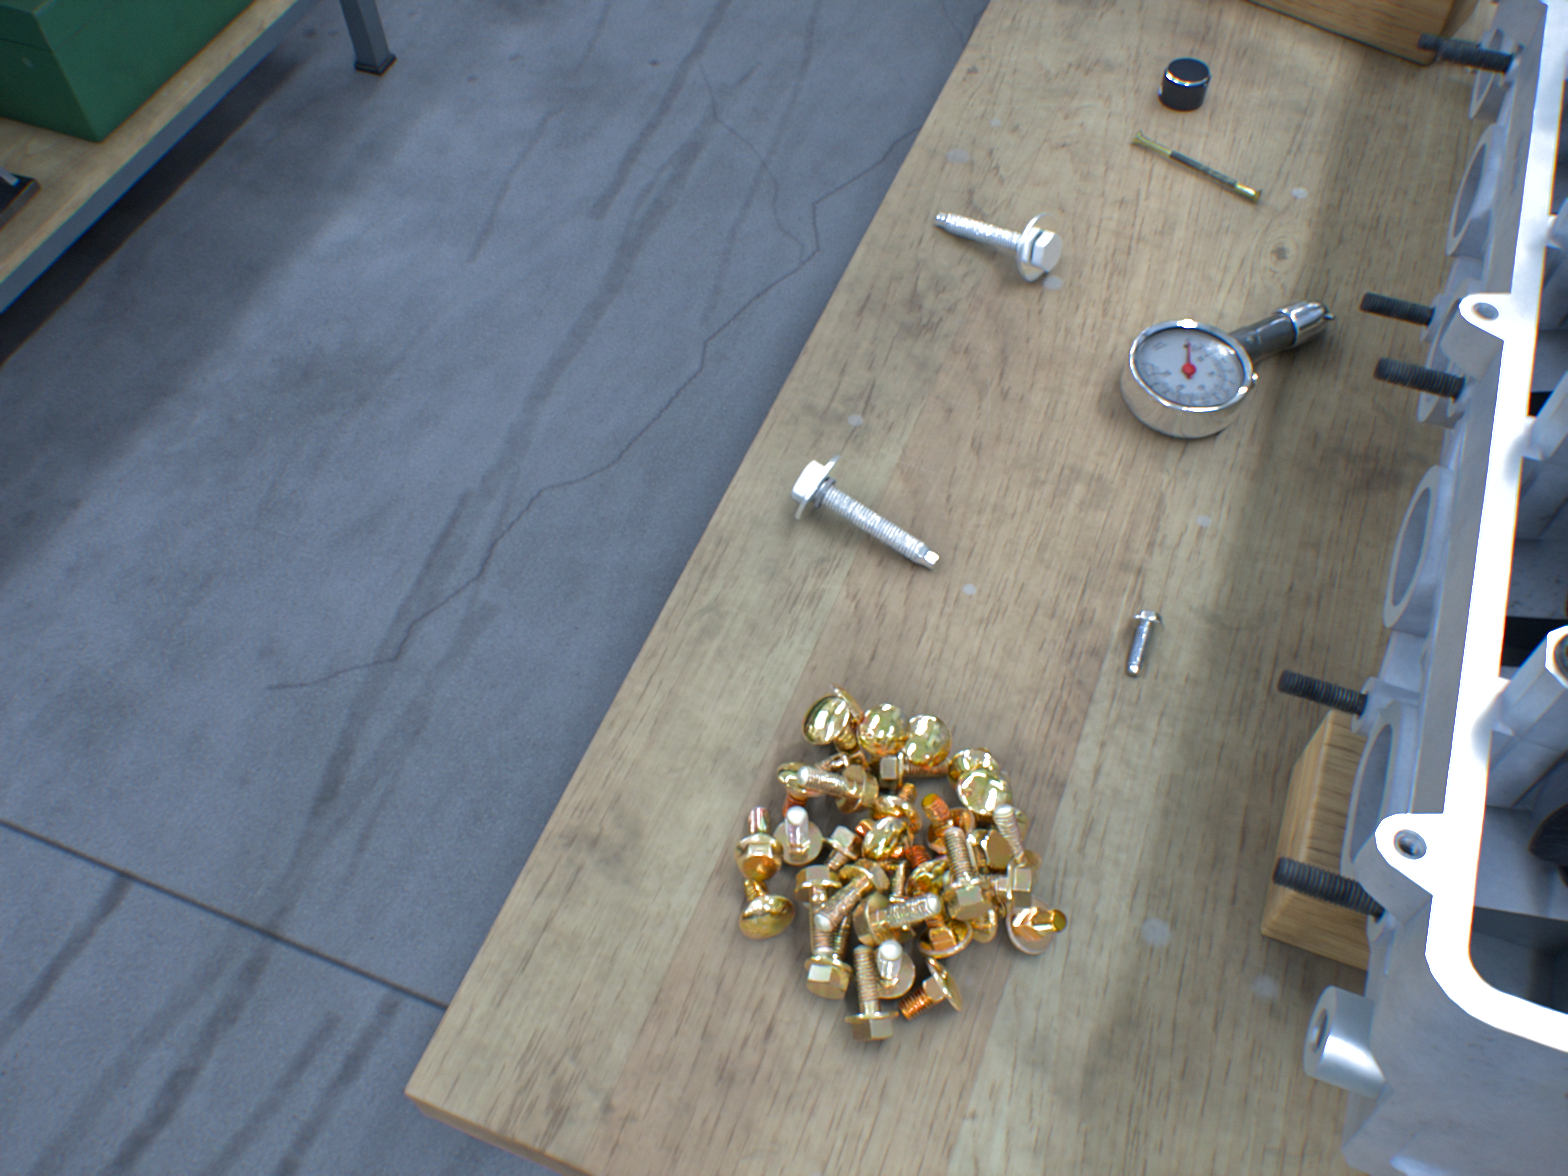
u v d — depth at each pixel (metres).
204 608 1.620
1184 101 0.721
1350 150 0.706
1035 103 0.733
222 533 1.685
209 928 1.390
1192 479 0.580
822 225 2.001
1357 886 0.331
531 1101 0.436
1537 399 0.432
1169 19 0.776
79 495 1.724
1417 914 0.307
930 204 0.686
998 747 0.507
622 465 1.739
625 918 0.471
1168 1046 0.443
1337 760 0.452
